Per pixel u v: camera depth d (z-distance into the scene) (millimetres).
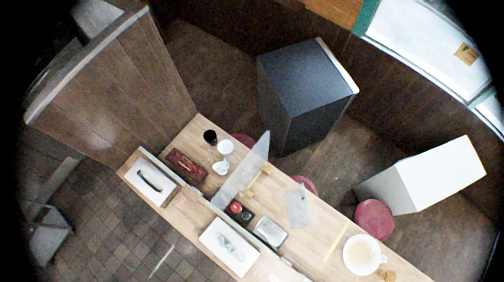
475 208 2100
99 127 856
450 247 1991
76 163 2104
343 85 1560
